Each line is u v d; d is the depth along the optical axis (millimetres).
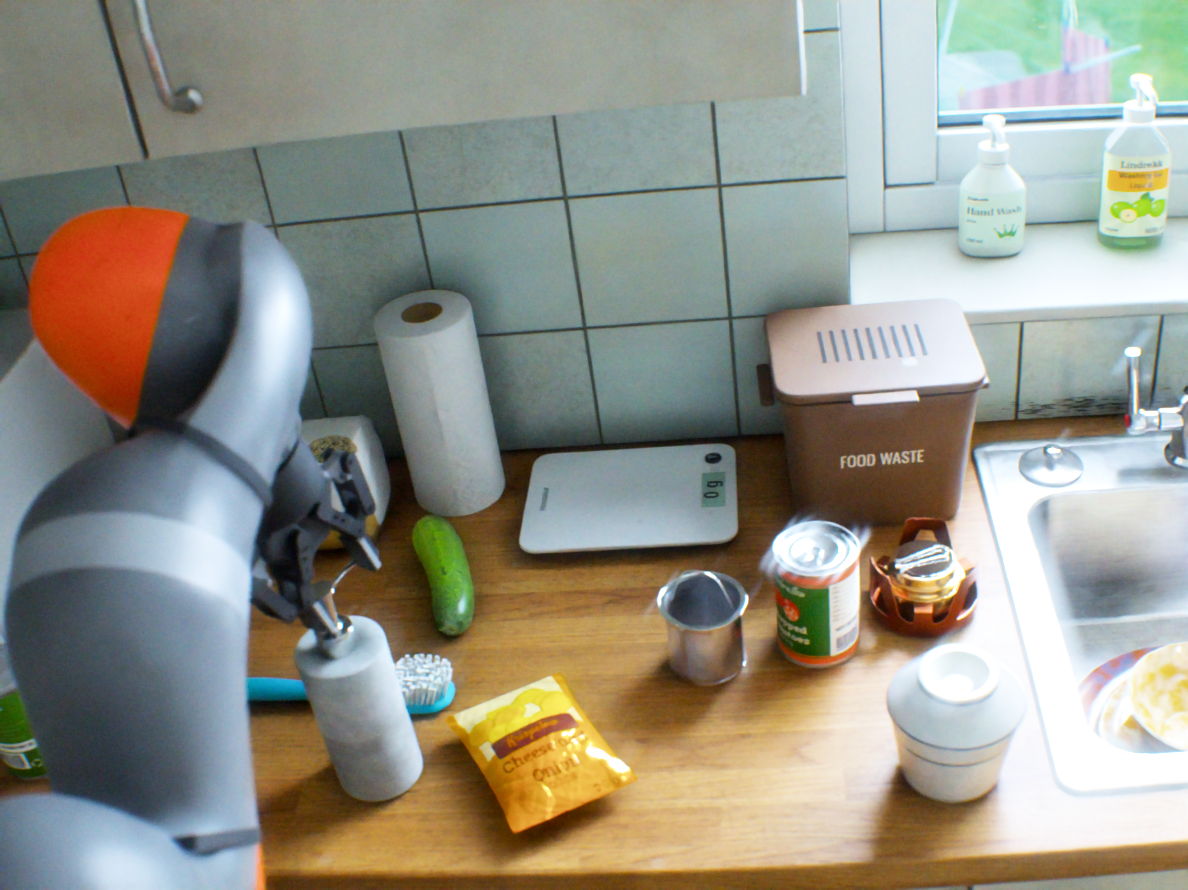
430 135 1301
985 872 1004
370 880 1053
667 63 930
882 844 1017
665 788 1093
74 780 678
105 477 699
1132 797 1018
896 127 1465
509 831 1073
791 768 1094
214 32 931
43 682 662
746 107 1265
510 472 1490
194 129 978
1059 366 1411
